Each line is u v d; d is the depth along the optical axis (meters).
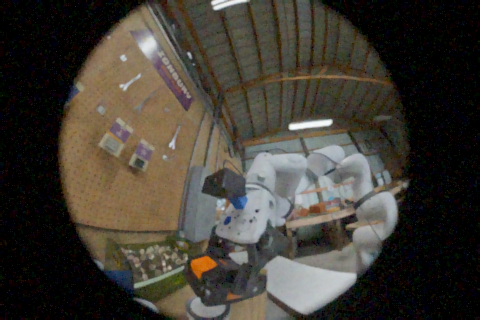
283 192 0.262
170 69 0.644
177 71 0.732
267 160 0.260
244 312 0.100
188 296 0.141
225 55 1.731
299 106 3.532
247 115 3.284
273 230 0.113
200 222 0.676
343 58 1.659
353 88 2.211
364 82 1.762
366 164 0.230
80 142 0.151
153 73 0.475
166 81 0.616
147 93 0.454
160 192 0.499
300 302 0.140
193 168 0.864
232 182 0.140
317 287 0.186
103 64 0.175
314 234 1.977
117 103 0.292
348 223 1.662
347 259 0.723
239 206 0.166
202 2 0.748
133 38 0.273
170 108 0.647
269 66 2.128
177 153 0.690
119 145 0.287
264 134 4.129
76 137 0.134
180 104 0.786
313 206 1.849
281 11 1.012
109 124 0.266
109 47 0.163
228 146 1.958
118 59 0.236
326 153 0.263
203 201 0.776
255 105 3.047
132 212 0.315
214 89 2.005
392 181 1.326
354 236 0.179
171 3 0.507
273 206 0.166
